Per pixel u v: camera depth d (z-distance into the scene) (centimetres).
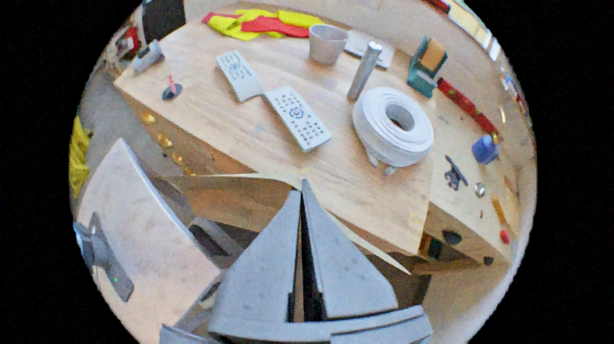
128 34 84.5
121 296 17.0
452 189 40.5
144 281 21.2
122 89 34.3
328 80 41.6
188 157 55.1
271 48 44.9
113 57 100.6
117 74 140.3
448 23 37.3
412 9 41.9
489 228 37.5
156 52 36.3
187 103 33.9
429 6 36.5
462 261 71.1
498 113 49.0
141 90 34.4
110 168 27.5
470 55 41.4
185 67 38.7
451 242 45.1
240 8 58.8
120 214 24.7
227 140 31.6
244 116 34.1
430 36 47.2
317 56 42.2
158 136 51.9
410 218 30.2
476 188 42.4
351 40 50.0
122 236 23.2
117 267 19.5
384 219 29.6
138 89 34.4
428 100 46.0
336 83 41.5
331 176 31.4
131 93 33.7
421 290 100.6
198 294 22.8
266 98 34.4
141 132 125.7
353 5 52.5
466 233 39.3
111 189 25.9
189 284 23.1
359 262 5.6
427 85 43.3
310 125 31.6
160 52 36.1
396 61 52.4
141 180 28.2
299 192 9.5
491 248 36.7
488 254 42.2
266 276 5.0
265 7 60.4
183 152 53.4
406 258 114.8
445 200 38.7
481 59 38.4
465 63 46.1
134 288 19.8
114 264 19.5
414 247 28.1
